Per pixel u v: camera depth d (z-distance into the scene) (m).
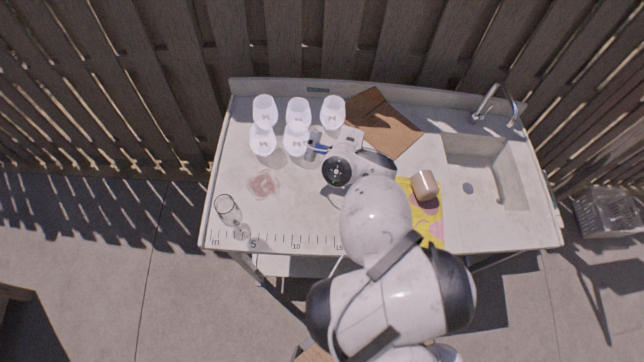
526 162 1.036
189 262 1.677
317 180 0.956
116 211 1.806
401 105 1.140
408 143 1.041
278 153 1.001
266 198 0.917
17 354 1.237
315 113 1.096
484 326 1.529
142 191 1.895
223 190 0.924
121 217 1.787
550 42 0.936
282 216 0.890
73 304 1.456
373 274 0.316
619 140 1.062
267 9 0.938
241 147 1.008
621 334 1.433
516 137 1.099
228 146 1.008
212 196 0.911
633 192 2.073
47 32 0.902
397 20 0.961
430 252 0.323
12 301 1.397
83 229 1.717
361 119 1.086
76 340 1.349
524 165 1.028
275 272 1.399
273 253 0.839
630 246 1.785
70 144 1.692
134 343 1.395
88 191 1.866
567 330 1.481
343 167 0.624
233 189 0.927
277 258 1.435
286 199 0.918
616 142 1.081
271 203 0.909
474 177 1.173
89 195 1.851
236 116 1.077
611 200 1.922
